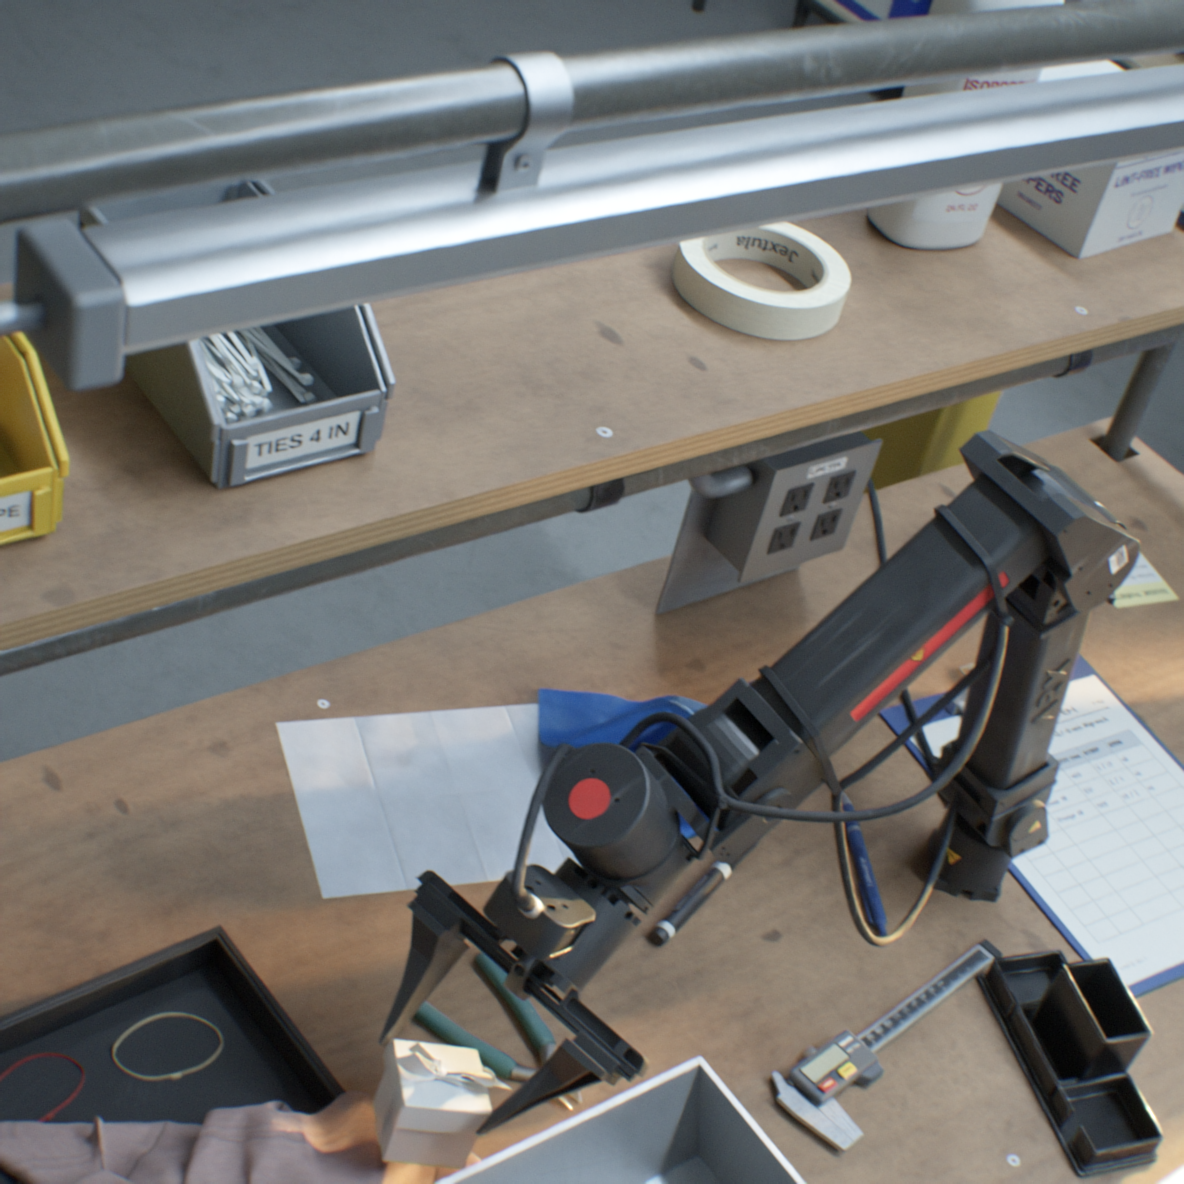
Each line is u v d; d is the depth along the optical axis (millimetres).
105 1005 1189
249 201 648
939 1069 1292
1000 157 822
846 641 1102
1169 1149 1274
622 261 1204
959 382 1206
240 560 922
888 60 753
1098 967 1312
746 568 1525
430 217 663
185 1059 1176
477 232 670
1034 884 1440
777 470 1463
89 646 907
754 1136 1032
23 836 1288
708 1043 1272
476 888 1336
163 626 930
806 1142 1225
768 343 1164
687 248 1184
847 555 1713
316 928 1281
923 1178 1220
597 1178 1037
